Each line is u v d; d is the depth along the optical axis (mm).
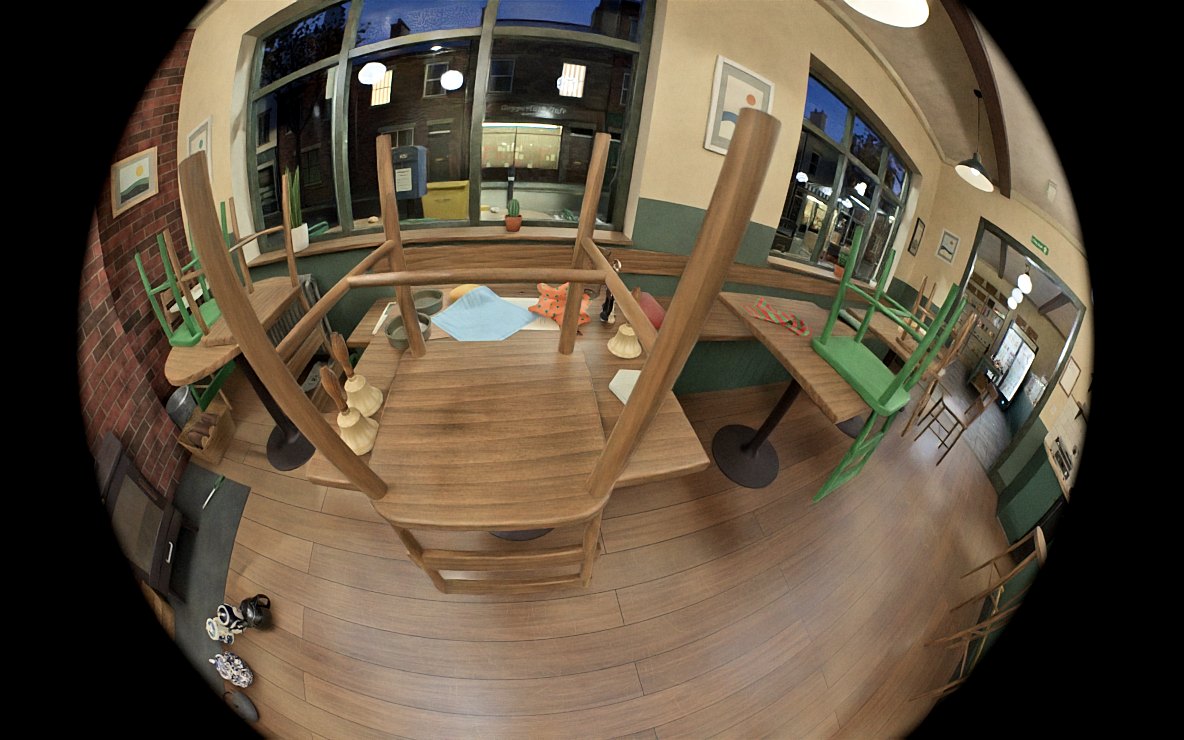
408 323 494
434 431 403
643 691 458
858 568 697
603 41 916
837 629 485
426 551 392
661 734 299
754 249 1606
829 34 667
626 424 263
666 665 538
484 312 756
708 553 902
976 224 955
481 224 1394
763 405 1648
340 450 229
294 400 172
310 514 725
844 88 971
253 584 330
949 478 940
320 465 323
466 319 719
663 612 711
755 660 494
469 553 411
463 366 534
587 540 425
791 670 407
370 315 1186
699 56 891
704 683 457
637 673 519
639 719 362
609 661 559
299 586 462
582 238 486
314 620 387
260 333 134
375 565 680
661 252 1511
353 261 1183
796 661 434
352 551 686
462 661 490
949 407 1050
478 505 323
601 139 400
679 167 1252
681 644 602
